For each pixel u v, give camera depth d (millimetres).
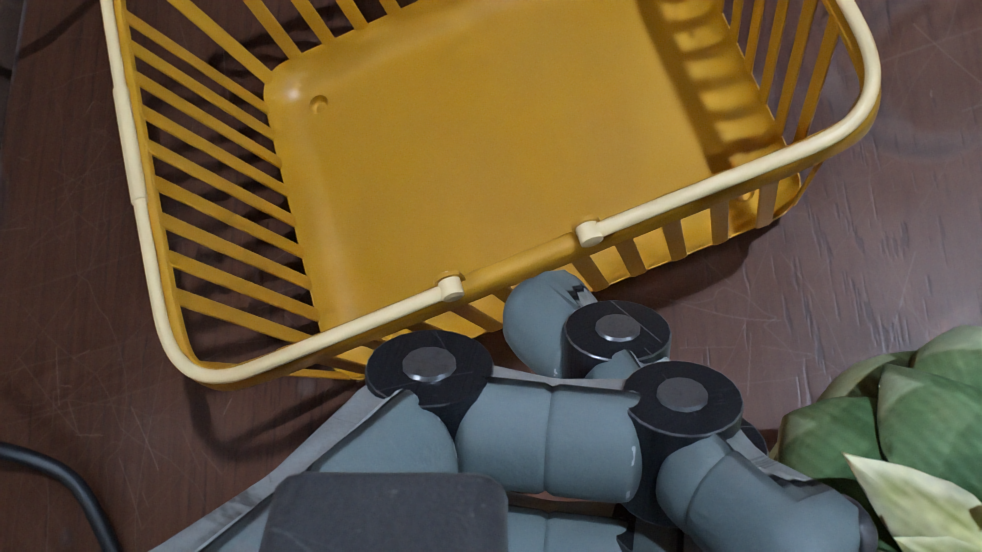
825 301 270
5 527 321
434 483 60
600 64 306
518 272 212
